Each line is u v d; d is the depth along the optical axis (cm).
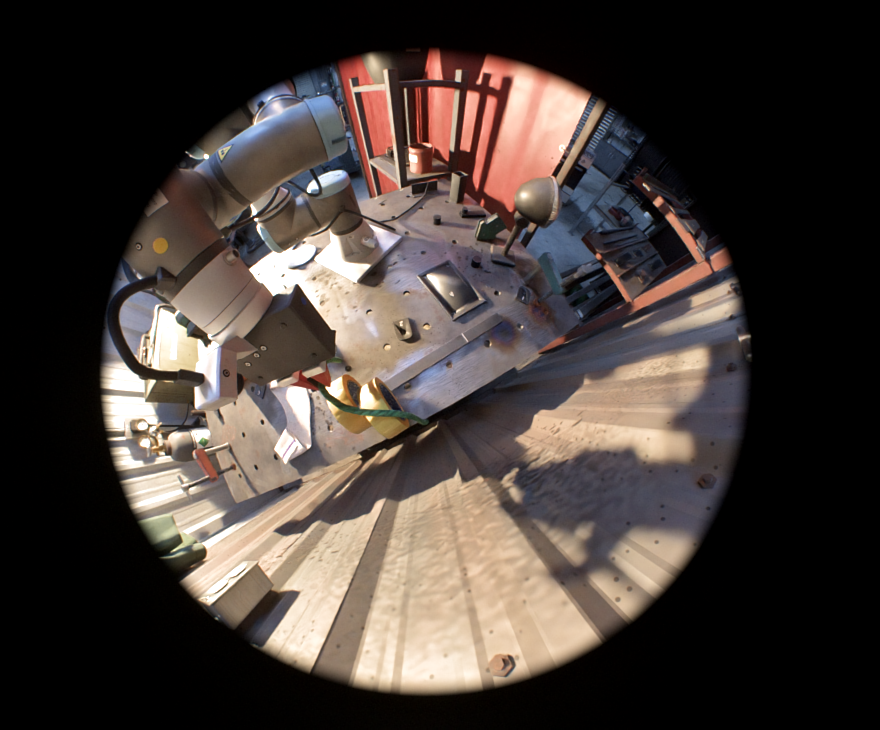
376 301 40.3
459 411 119.3
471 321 39.4
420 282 41.0
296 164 7.7
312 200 22.4
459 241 43.2
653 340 28.7
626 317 60.2
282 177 8.1
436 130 42.4
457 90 17.9
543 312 41.5
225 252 6.6
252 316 9.8
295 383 19.3
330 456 35.0
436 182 44.0
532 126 19.9
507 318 39.5
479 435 57.3
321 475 113.7
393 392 37.1
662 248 59.6
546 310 40.1
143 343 31.4
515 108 17.8
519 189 22.3
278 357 14.4
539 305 38.8
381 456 100.3
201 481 20.7
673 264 44.6
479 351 38.3
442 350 37.7
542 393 58.0
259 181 7.0
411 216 45.0
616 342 43.0
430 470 49.5
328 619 7.6
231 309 8.2
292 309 11.2
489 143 33.8
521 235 150.3
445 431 77.0
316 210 24.0
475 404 101.0
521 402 63.6
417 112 38.9
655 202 18.4
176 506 31.2
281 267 43.0
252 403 36.6
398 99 18.6
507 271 41.6
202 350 39.3
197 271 5.2
